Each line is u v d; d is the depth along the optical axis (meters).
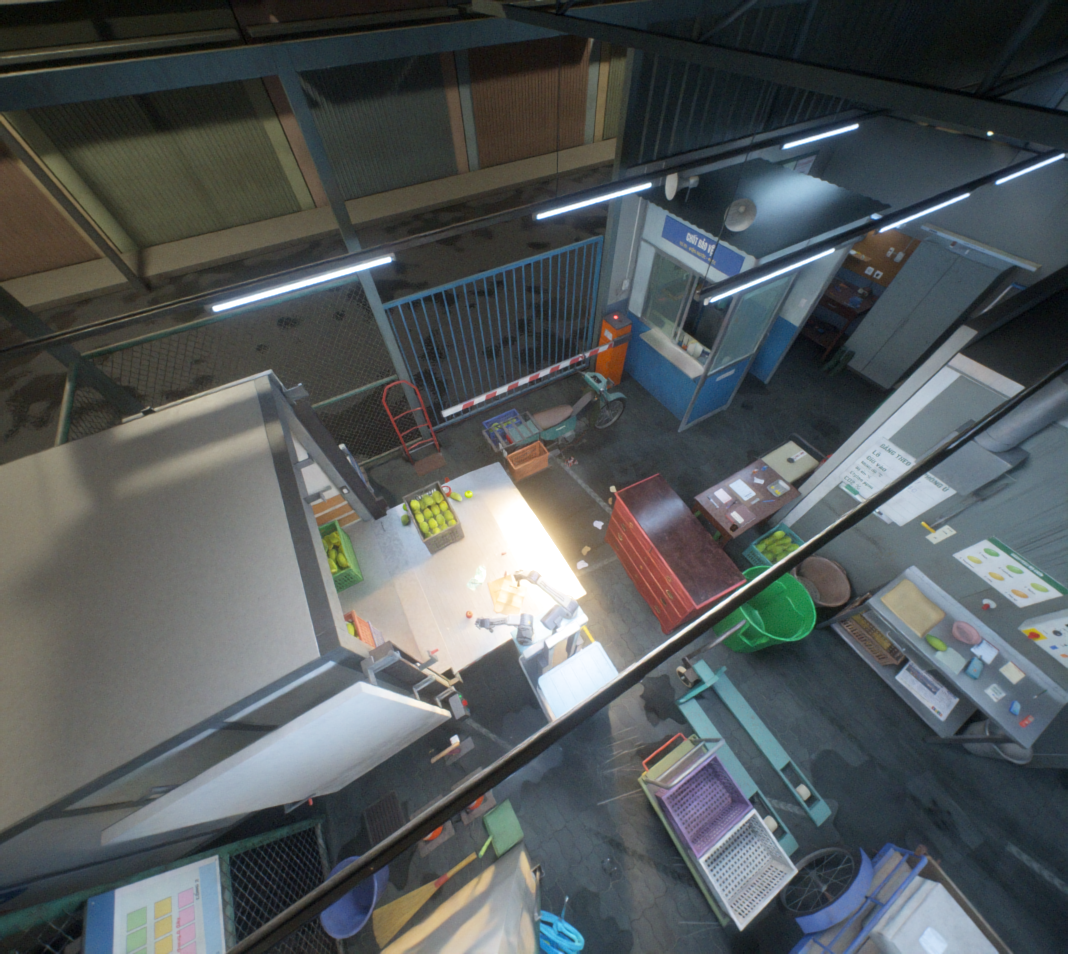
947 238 4.614
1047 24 6.520
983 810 3.045
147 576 1.656
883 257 5.354
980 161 4.296
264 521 1.797
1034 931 2.682
